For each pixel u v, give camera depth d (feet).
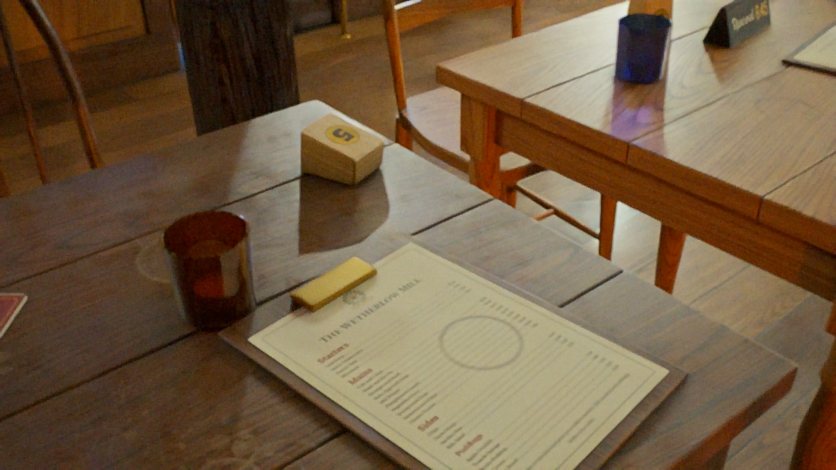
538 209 7.577
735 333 2.288
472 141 4.153
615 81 3.806
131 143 8.844
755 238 3.158
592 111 3.533
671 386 2.091
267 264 2.602
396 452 1.920
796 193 2.926
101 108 9.628
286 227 2.784
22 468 1.918
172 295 2.472
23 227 2.809
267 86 5.682
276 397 2.103
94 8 9.632
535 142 3.893
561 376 2.123
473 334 2.269
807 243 2.997
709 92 3.685
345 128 3.075
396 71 5.734
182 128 9.140
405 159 3.185
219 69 5.413
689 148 3.229
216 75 5.449
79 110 4.482
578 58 4.057
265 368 2.176
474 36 11.508
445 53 10.969
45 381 2.164
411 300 2.402
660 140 3.291
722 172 3.062
